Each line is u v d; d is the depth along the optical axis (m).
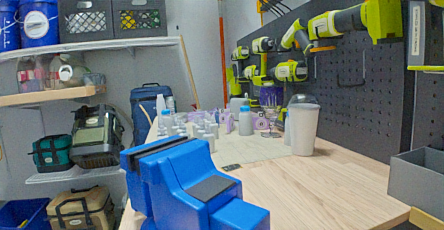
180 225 0.252
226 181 0.275
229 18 1.773
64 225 1.372
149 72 1.752
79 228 1.402
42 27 1.206
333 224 0.320
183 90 1.841
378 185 0.412
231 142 0.765
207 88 1.890
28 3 1.141
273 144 0.713
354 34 0.553
